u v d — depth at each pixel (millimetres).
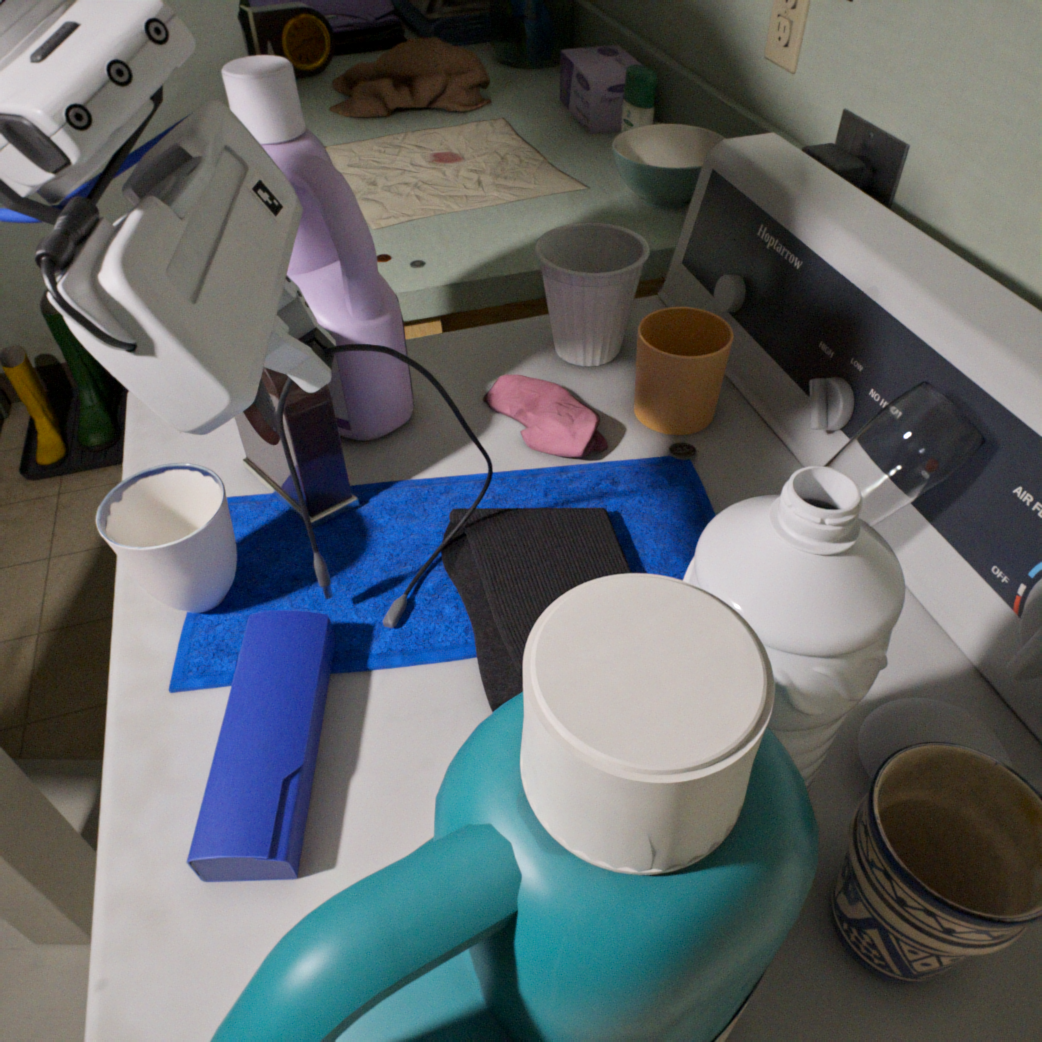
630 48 1324
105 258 306
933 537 569
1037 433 492
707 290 808
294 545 625
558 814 215
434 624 568
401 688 536
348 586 595
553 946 218
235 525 642
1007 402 510
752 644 208
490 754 249
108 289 302
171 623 578
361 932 209
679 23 1194
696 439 716
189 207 351
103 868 456
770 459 695
